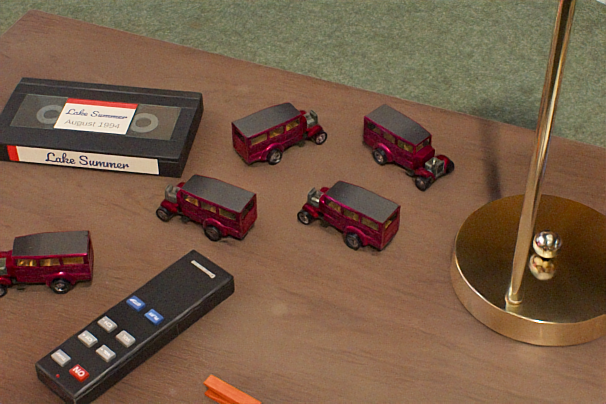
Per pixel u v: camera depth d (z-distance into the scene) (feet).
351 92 3.759
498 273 3.015
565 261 3.046
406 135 3.382
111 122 3.516
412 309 3.042
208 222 3.215
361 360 2.913
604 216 3.176
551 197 3.236
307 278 3.130
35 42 3.986
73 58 3.913
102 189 3.408
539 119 2.533
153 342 2.899
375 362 2.908
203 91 3.768
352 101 3.723
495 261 3.048
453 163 3.425
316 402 2.815
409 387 2.848
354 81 6.103
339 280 3.123
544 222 3.159
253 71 3.850
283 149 3.489
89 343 2.858
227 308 3.049
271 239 3.245
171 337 2.951
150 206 3.351
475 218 3.173
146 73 3.845
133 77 3.829
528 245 2.791
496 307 2.928
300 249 3.214
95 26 4.058
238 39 6.404
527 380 2.862
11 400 2.825
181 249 3.217
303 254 3.199
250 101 3.726
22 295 3.089
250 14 6.593
